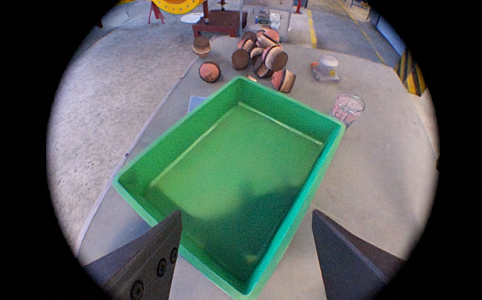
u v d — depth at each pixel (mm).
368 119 450
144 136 398
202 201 311
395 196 327
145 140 392
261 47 527
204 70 466
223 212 301
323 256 76
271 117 424
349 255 57
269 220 296
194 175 338
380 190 335
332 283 67
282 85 458
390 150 393
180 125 320
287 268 260
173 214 86
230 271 250
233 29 2190
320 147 383
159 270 66
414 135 426
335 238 67
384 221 299
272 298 236
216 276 192
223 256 263
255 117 429
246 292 190
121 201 311
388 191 333
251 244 274
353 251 55
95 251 258
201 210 302
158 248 68
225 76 537
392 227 292
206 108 359
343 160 374
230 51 631
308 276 253
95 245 263
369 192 332
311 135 390
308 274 254
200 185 327
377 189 336
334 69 500
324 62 509
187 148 367
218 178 336
